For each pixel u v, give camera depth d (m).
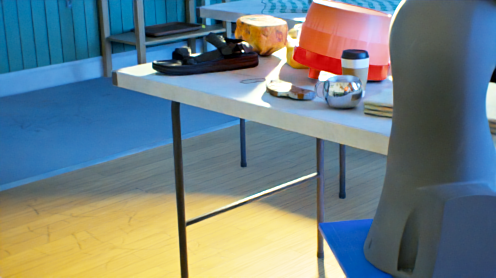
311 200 3.315
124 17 5.735
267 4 3.488
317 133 1.742
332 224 1.480
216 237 2.984
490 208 1.190
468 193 1.190
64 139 4.237
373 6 3.349
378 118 1.723
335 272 2.687
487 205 1.188
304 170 3.672
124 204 3.325
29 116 4.699
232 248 2.888
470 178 1.229
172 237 2.994
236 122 4.455
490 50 1.167
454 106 1.172
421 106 1.186
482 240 1.203
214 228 3.064
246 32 2.395
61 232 3.065
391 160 1.285
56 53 5.414
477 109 1.186
